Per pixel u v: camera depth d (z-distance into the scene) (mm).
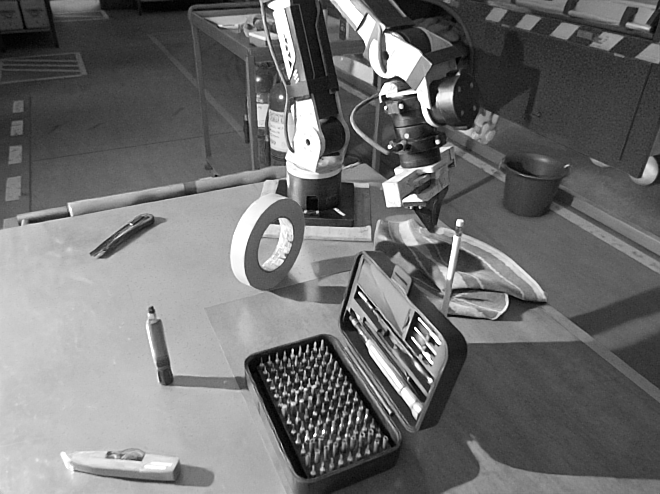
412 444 529
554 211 2657
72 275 761
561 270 2215
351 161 3134
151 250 821
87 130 3484
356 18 674
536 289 717
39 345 638
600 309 1998
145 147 3253
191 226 885
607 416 563
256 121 1838
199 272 774
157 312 695
